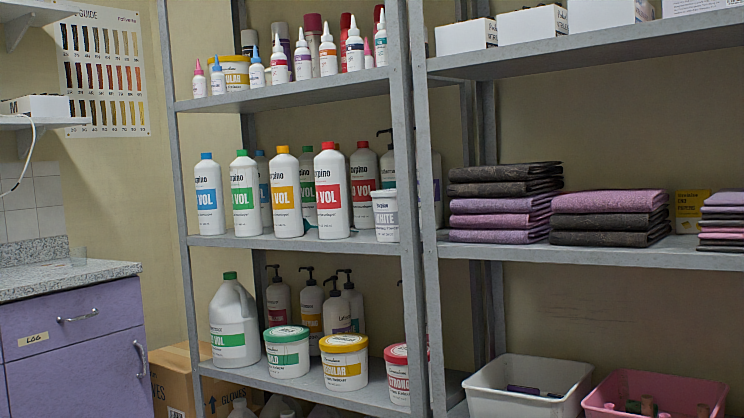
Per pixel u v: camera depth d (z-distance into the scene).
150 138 2.605
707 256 1.144
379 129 1.979
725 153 1.421
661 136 1.496
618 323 1.606
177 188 2.037
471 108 1.755
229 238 1.920
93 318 1.933
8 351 1.736
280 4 2.167
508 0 1.683
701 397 1.436
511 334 1.788
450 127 1.830
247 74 2.040
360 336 1.830
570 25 1.265
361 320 2.013
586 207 1.293
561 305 1.691
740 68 1.384
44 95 2.006
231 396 2.310
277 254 2.312
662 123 1.492
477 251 1.422
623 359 1.608
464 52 1.387
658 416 1.462
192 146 2.531
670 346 1.537
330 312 1.895
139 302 2.059
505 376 1.708
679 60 1.455
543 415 1.406
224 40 2.353
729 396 1.471
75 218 2.352
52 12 2.051
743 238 1.122
